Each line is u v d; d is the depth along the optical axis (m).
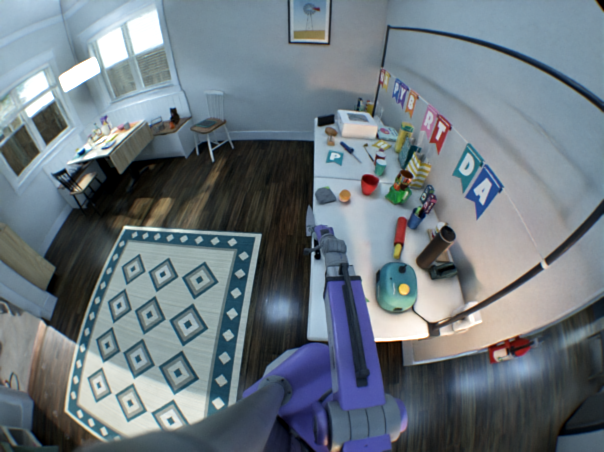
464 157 0.556
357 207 1.098
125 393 1.009
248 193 2.244
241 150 2.786
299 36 1.744
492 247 0.632
